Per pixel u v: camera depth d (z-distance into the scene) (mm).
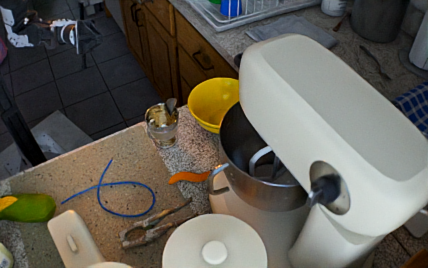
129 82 2299
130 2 1855
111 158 779
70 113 2120
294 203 558
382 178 337
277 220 650
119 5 2255
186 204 665
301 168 437
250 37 1074
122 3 2059
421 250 416
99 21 2781
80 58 2468
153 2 1488
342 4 1131
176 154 790
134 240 658
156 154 788
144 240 640
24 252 629
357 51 1045
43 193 716
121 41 2591
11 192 715
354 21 1096
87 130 2034
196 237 481
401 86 949
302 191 532
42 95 2224
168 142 801
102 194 720
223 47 1041
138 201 712
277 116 441
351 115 390
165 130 742
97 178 744
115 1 2323
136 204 707
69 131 1408
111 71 2370
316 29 1093
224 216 509
